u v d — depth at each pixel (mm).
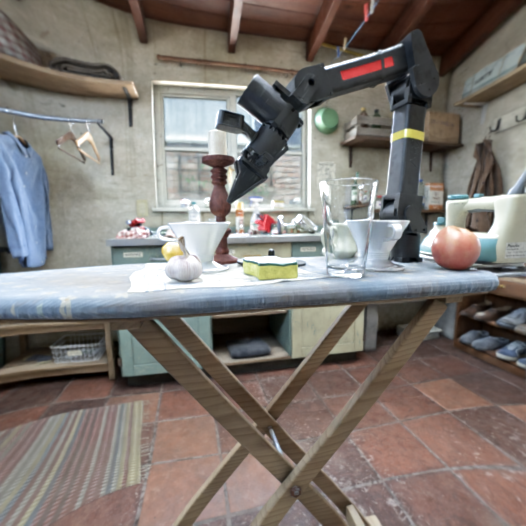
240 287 417
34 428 1483
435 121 2408
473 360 2138
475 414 1539
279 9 2053
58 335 2200
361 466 1213
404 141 626
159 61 2118
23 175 1767
